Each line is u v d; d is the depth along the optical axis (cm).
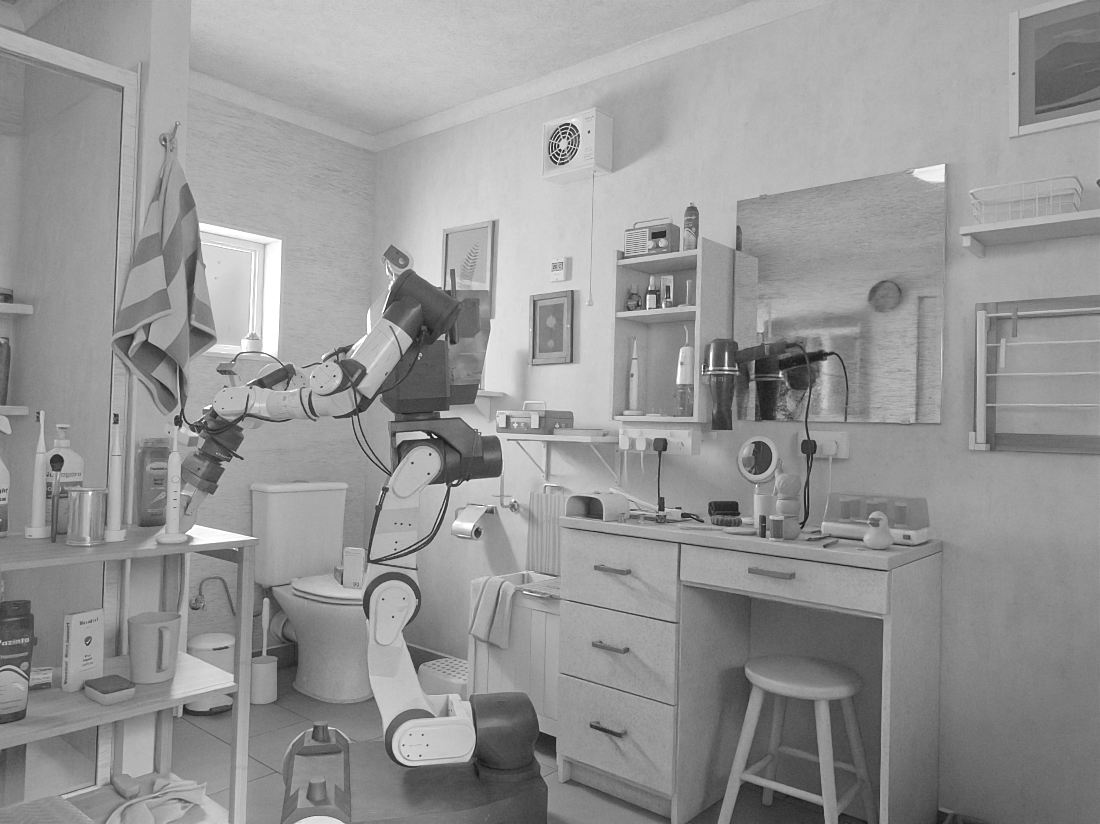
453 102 330.4
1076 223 182.0
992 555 203.2
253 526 327.1
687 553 211.8
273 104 334.4
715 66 260.3
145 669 174.5
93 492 162.7
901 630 184.8
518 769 204.2
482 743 202.1
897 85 222.5
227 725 276.9
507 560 313.3
